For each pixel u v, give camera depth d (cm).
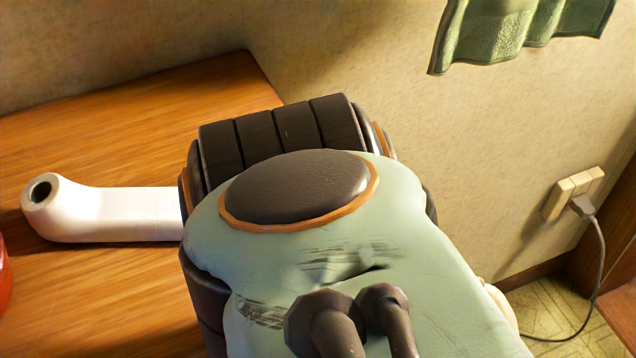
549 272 162.5
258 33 75.8
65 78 69.0
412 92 94.6
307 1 75.7
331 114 21.5
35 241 61.6
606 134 128.0
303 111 21.8
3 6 61.1
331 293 13.6
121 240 61.9
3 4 61.0
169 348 57.9
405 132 100.2
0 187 64.0
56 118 68.5
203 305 16.2
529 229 142.1
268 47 77.8
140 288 60.4
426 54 90.4
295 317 13.4
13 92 67.5
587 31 82.5
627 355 155.0
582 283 161.2
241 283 15.0
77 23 65.4
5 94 67.3
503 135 112.5
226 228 16.2
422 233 15.4
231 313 15.1
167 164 67.1
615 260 150.9
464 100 101.1
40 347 56.9
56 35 65.3
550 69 105.3
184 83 72.4
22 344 56.8
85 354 56.9
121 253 61.9
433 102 98.2
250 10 73.2
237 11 72.5
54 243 61.7
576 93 113.4
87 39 67.1
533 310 158.3
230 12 72.2
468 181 117.8
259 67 74.7
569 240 155.5
